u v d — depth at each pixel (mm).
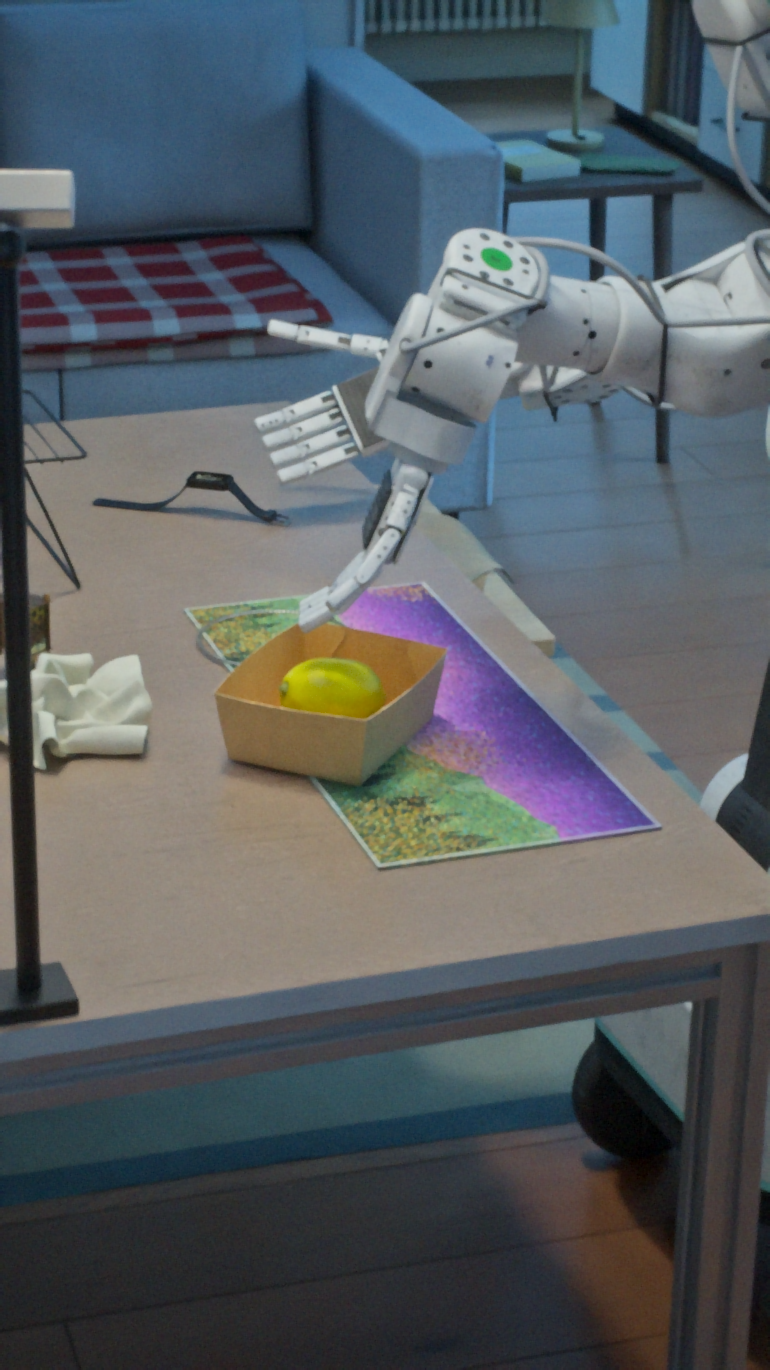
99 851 2306
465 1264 3148
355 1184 3287
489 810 2380
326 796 2398
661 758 4347
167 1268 3131
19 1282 3102
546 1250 3175
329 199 5334
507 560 5094
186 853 2306
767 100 2822
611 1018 3125
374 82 5303
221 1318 3051
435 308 2387
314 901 2235
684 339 2491
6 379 1894
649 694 4569
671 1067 2998
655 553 5140
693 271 2556
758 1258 3169
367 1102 3439
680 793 2424
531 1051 3553
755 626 4836
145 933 2183
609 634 4792
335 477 3130
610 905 2239
